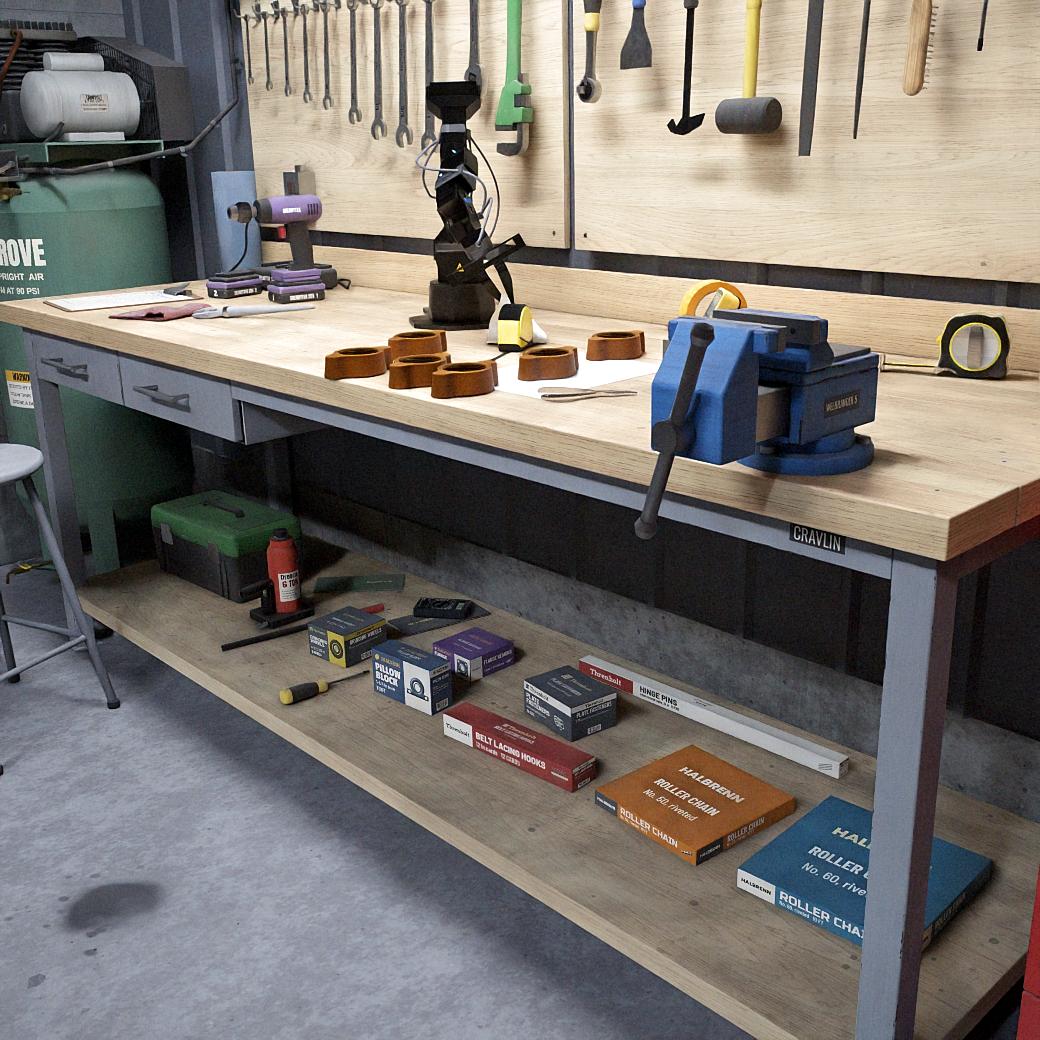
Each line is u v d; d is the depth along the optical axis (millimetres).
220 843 2205
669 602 2456
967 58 1712
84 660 3000
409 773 2100
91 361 2581
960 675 1976
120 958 1900
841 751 2138
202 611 2846
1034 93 1654
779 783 2039
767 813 1902
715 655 2373
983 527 1165
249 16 2967
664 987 1807
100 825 2272
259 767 2469
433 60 2487
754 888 1740
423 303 2619
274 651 2614
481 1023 1743
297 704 2366
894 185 1839
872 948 1347
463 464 2859
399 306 2582
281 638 2681
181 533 2989
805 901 1678
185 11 3318
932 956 1606
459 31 2472
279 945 1922
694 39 2049
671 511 1422
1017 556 1871
